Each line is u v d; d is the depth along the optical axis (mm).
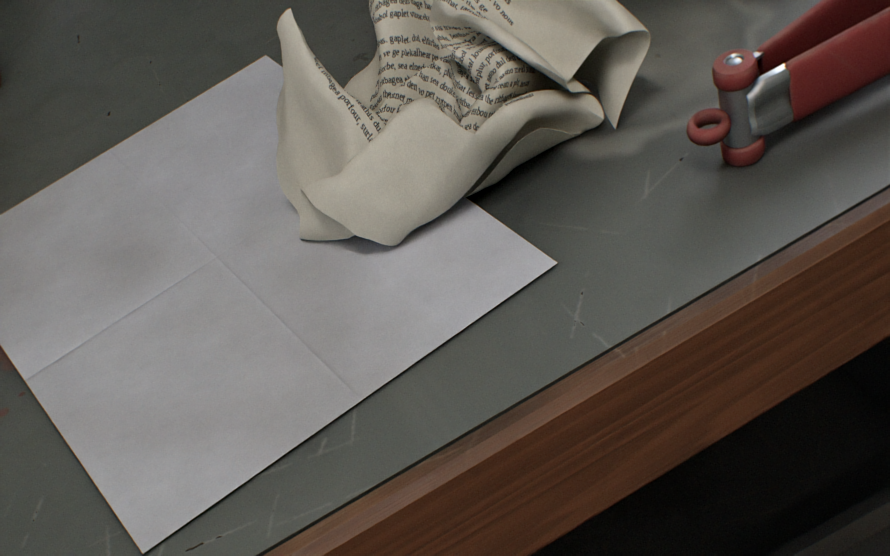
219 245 656
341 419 552
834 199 569
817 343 560
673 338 537
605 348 542
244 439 557
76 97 798
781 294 547
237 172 696
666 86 655
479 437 524
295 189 651
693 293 551
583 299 565
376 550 516
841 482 976
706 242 570
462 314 576
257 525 524
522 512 533
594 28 631
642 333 541
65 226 702
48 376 619
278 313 608
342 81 734
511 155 622
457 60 685
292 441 549
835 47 593
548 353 548
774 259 551
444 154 601
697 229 578
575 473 537
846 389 1035
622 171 618
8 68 846
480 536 530
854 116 603
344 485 527
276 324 603
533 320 564
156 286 646
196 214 679
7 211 727
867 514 896
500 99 625
